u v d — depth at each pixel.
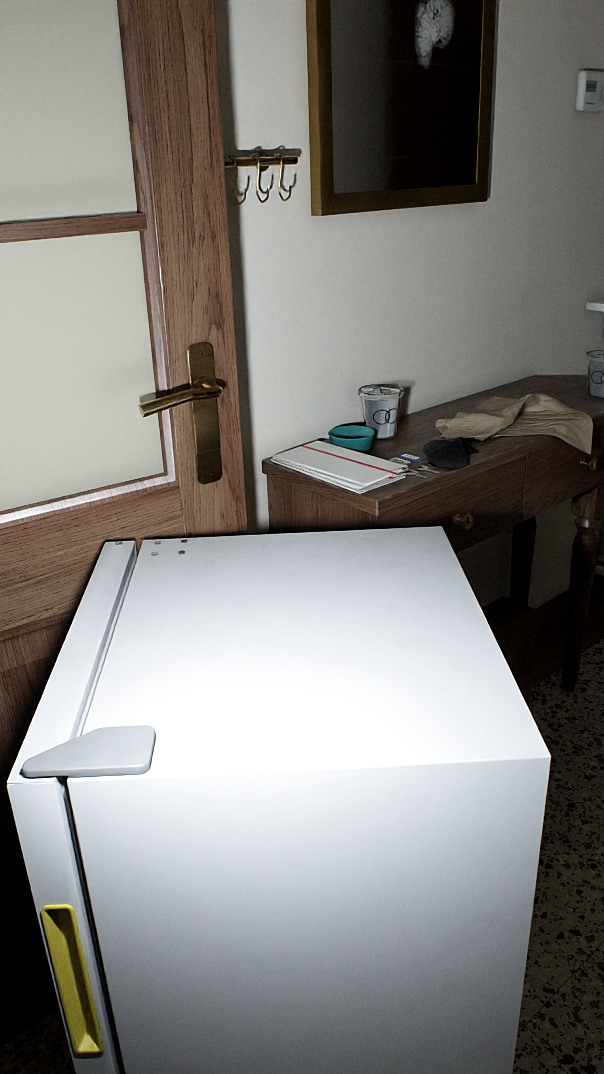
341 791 0.703
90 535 1.198
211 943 0.771
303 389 1.615
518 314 2.004
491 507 1.628
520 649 1.967
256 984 0.796
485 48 1.637
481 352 1.950
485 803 0.714
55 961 0.771
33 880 0.732
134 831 0.713
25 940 1.368
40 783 0.690
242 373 1.507
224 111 1.331
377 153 1.536
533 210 1.929
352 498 1.418
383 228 1.633
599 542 2.531
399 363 1.774
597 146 2.024
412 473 1.479
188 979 0.790
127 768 0.689
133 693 0.801
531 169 1.882
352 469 1.466
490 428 1.663
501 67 1.722
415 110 1.568
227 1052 0.836
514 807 0.717
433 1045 0.842
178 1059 0.838
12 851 1.302
